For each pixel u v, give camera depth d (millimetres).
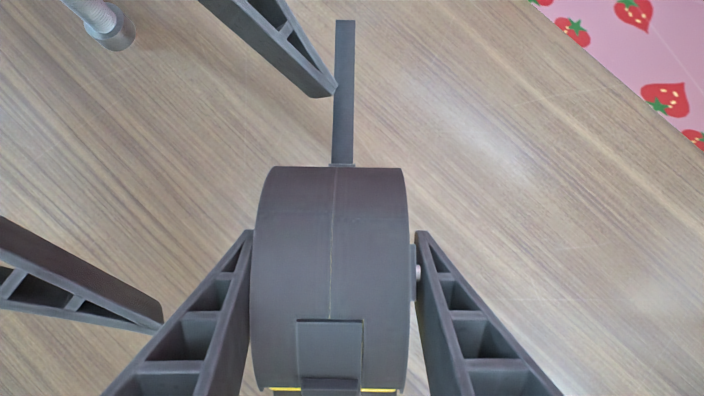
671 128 359
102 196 344
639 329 340
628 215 350
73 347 330
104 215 342
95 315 123
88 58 356
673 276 345
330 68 359
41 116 350
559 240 347
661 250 348
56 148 347
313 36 362
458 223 347
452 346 99
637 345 339
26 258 114
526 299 341
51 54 356
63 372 328
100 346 331
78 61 356
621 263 346
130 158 348
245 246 131
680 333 340
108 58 357
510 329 338
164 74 356
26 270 113
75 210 342
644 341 339
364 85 358
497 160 353
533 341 338
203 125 352
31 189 343
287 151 351
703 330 341
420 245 134
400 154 352
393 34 364
